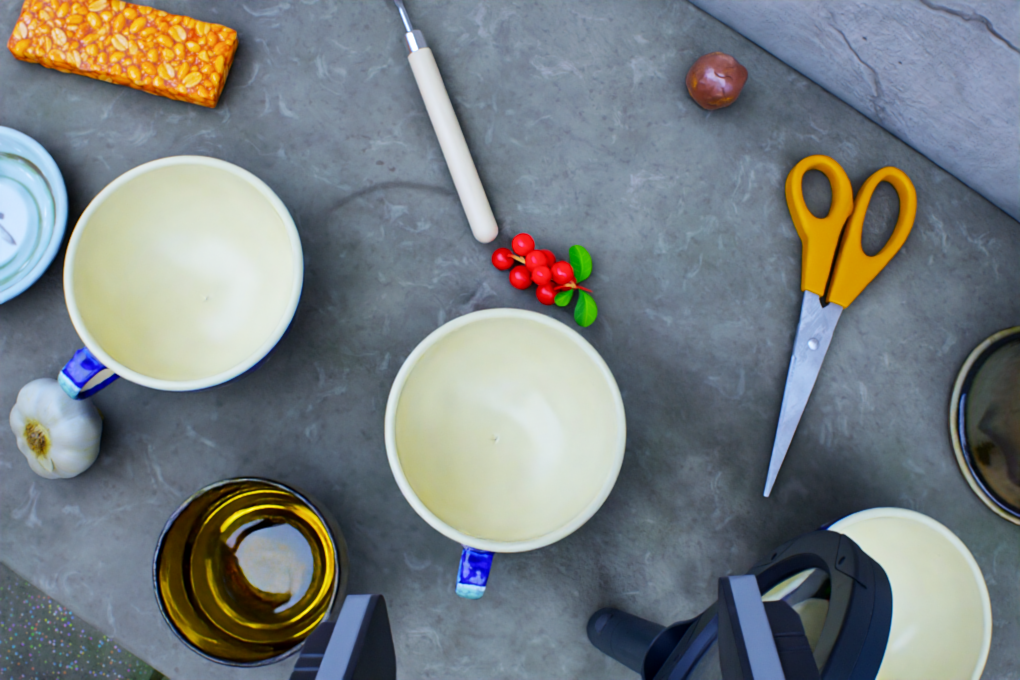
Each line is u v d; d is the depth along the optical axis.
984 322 0.528
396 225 0.499
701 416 0.499
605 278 0.507
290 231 0.427
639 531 0.485
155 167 0.426
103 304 0.443
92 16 0.486
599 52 0.530
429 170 0.507
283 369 0.479
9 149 0.468
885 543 0.473
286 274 0.461
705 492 0.492
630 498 0.487
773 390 0.506
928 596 0.469
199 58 0.489
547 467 0.472
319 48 0.512
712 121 0.531
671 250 0.514
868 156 0.538
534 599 0.473
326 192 0.498
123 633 0.448
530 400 0.479
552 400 0.475
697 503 0.491
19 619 1.233
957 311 0.527
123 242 0.453
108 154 0.489
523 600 0.472
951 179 0.542
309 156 0.501
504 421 0.479
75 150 0.487
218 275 0.475
